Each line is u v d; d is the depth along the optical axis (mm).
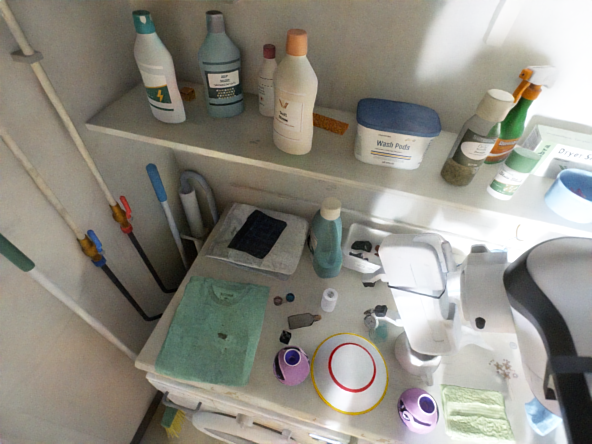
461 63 739
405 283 433
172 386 879
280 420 840
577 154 694
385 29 728
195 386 853
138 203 1060
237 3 768
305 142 720
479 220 1061
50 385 870
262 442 974
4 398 744
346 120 864
